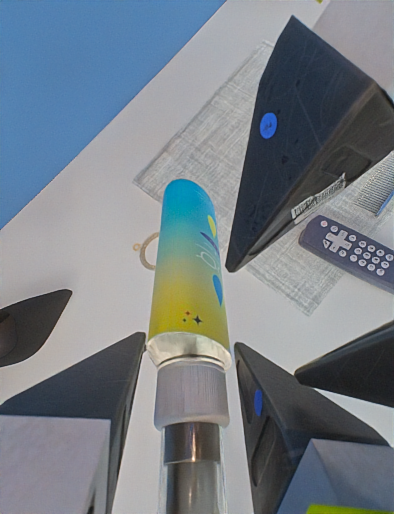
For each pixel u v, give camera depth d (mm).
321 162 61
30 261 422
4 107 348
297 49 57
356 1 53
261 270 370
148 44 443
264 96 66
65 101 398
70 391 67
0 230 444
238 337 352
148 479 324
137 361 89
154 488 321
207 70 476
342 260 339
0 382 378
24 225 441
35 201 451
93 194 440
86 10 354
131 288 389
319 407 76
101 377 75
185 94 469
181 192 163
